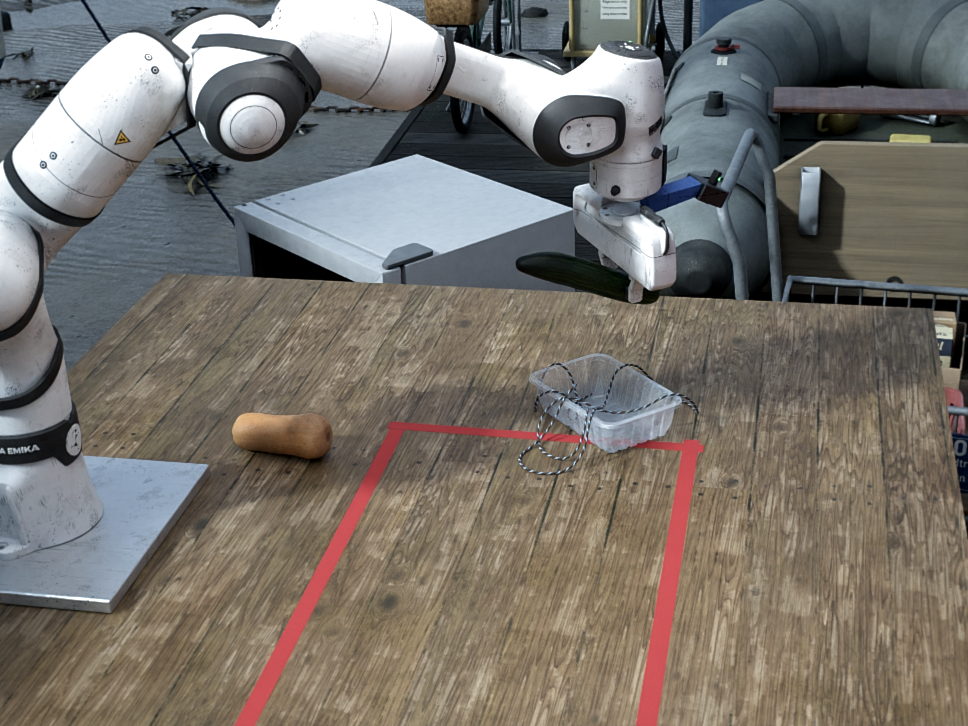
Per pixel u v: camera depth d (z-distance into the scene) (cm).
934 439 196.7
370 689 154.2
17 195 167.3
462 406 209.6
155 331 235.8
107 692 155.3
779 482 188.3
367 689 154.3
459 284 275.5
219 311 242.0
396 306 241.3
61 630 165.3
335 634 162.9
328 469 195.1
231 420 208.2
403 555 176.4
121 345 231.6
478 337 229.7
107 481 190.7
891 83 529.1
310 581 172.1
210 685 155.7
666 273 185.6
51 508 176.6
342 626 164.2
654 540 177.4
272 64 158.4
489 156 595.4
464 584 170.6
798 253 386.0
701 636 160.3
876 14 518.9
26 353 167.9
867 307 234.7
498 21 685.9
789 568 171.2
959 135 499.5
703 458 194.3
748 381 213.4
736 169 289.3
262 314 240.3
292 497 189.1
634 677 154.5
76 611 168.4
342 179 308.9
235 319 238.9
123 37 159.7
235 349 228.9
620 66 177.8
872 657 156.1
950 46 499.3
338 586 171.1
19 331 162.8
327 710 151.5
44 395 172.1
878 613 162.9
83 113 158.6
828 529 178.2
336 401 212.2
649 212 184.9
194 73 161.0
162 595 170.7
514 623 163.6
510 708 150.8
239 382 218.7
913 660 155.4
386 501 187.4
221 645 161.8
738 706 149.8
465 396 212.3
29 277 161.7
